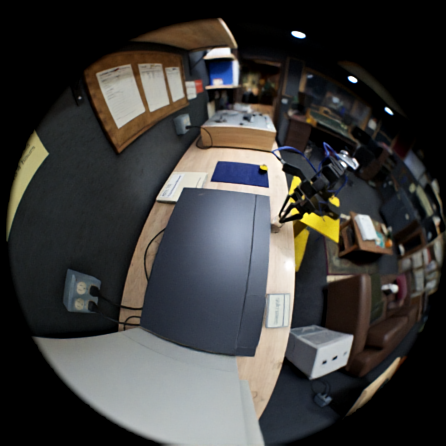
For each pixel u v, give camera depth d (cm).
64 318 10.1
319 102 336.5
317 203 67.6
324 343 47.2
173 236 31.7
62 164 9.7
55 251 11.9
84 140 13.1
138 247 43.5
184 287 26.4
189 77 38.4
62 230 14.2
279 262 40.0
